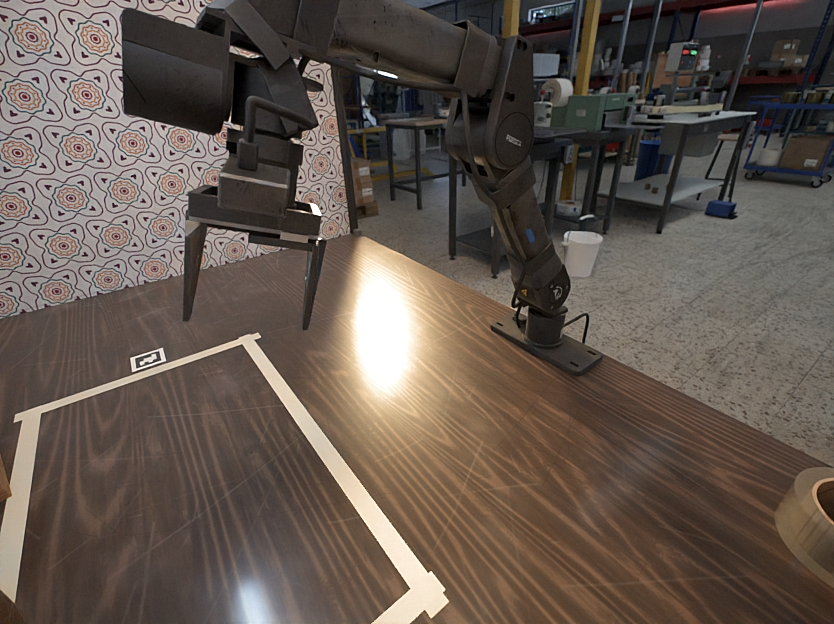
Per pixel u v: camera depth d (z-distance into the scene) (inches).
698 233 131.17
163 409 22.53
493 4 561.15
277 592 14.11
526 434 20.15
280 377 24.74
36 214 31.52
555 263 22.57
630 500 16.81
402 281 36.54
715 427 20.19
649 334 79.91
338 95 41.39
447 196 185.42
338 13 11.93
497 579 14.28
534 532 15.73
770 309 87.10
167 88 10.52
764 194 172.06
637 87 219.50
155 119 11.23
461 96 15.21
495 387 23.35
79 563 15.19
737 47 371.00
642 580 14.11
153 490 17.91
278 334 29.16
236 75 11.96
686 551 14.93
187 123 11.47
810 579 13.98
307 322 14.28
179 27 10.23
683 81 286.23
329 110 42.16
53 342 29.09
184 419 21.78
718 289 96.04
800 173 180.51
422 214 160.30
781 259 110.64
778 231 130.62
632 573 14.32
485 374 24.43
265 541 15.73
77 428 21.42
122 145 33.11
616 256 115.99
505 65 15.38
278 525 16.29
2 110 28.44
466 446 19.59
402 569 14.66
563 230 137.82
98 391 24.06
